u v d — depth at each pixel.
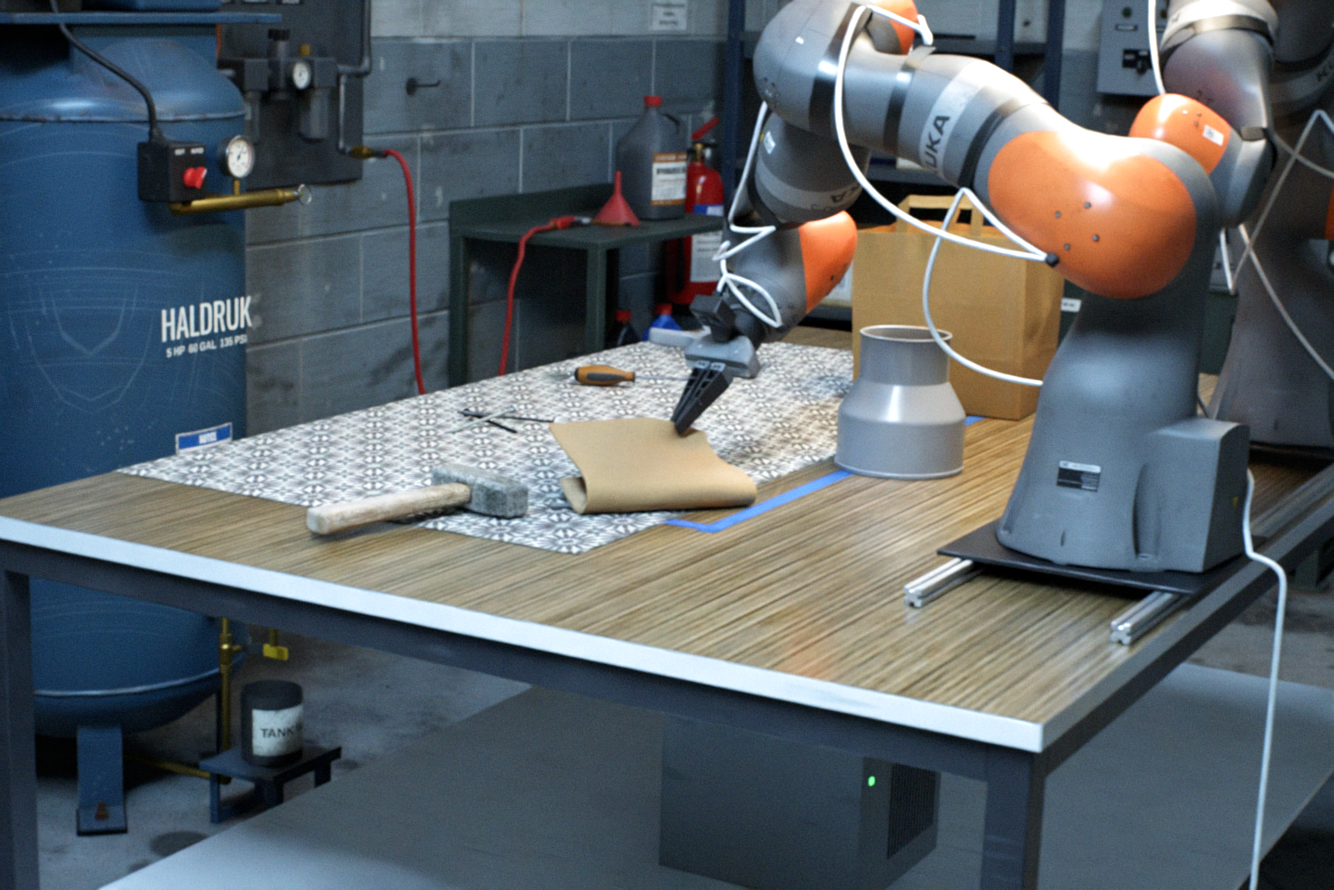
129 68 3.324
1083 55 5.798
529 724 3.376
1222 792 3.184
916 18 2.543
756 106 6.170
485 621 2.167
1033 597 2.290
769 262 2.793
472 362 5.115
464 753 3.241
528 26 5.124
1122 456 2.308
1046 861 2.909
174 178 3.237
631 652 2.088
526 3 5.103
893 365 2.816
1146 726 3.463
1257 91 2.537
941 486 2.790
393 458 2.837
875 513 2.634
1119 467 2.308
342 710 4.118
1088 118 5.822
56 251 3.296
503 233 4.885
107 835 3.487
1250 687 3.678
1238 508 2.358
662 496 2.581
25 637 2.552
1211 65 2.557
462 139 4.956
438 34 4.821
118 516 2.496
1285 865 3.526
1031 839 1.941
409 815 2.994
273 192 3.480
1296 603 5.078
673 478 2.596
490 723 3.375
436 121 4.860
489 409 3.179
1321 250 5.580
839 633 2.139
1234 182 2.469
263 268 4.418
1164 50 2.606
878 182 6.154
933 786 2.895
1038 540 2.342
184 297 3.402
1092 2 5.760
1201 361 5.225
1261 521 2.583
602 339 4.835
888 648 2.095
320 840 2.897
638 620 2.159
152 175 3.248
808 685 1.999
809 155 2.614
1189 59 2.572
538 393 3.315
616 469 2.581
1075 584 2.347
